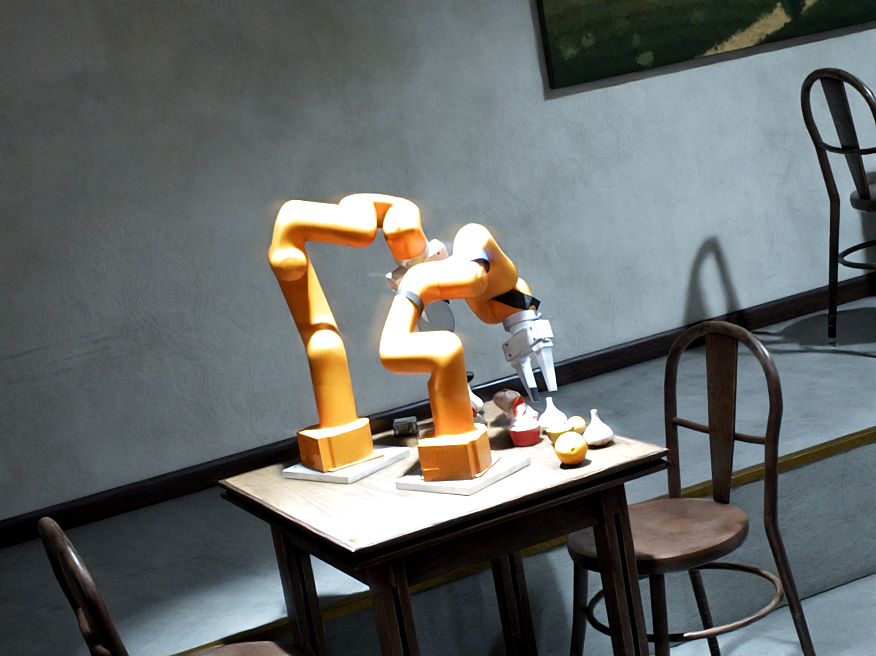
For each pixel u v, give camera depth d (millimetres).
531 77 5699
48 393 5157
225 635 4172
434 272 3810
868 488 4850
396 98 5512
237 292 5364
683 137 5960
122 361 5239
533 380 4011
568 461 3676
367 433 3922
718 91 5998
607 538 3743
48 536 3472
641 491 4680
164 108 5209
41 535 3637
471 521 3527
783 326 6124
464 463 3651
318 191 5438
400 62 5505
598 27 5734
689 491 4607
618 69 5781
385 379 5600
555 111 5748
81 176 5129
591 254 5861
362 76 5457
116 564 4819
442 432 3696
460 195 5639
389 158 5524
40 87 5052
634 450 3726
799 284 6222
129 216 5200
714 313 6088
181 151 5245
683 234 6001
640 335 5974
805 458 4747
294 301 3980
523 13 5663
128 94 5160
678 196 5977
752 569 4303
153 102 5193
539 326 3951
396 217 3853
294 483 3905
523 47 5676
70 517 5207
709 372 4226
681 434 5110
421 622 4323
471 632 4384
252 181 5346
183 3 5199
